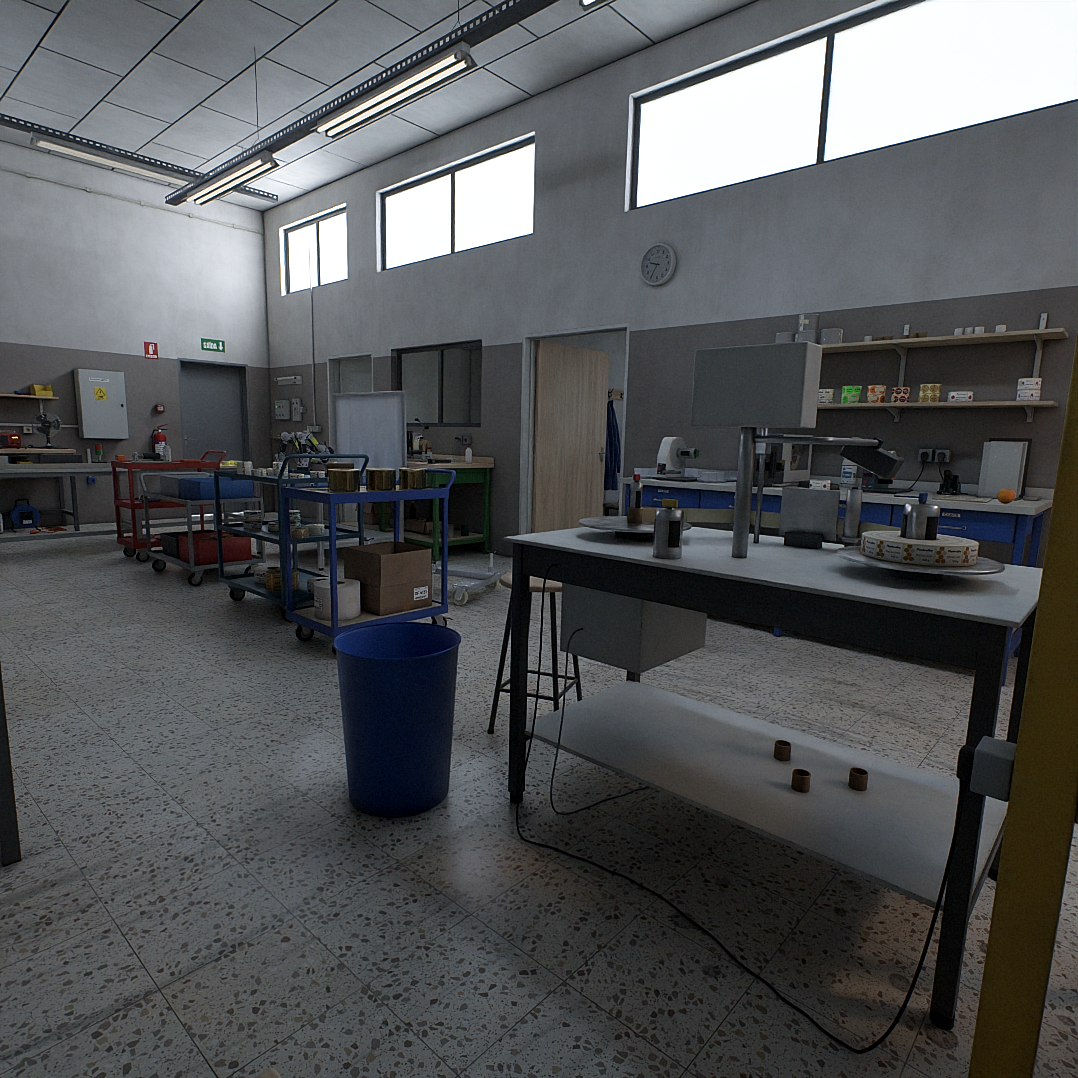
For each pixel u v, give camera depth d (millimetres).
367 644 2267
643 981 1464
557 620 4357
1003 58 3744
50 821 1995
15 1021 1323
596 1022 1357
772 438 1690
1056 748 982
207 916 1623
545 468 6571
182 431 8719
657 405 5332
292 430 9198
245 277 9060
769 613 1524
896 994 1447
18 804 2079
